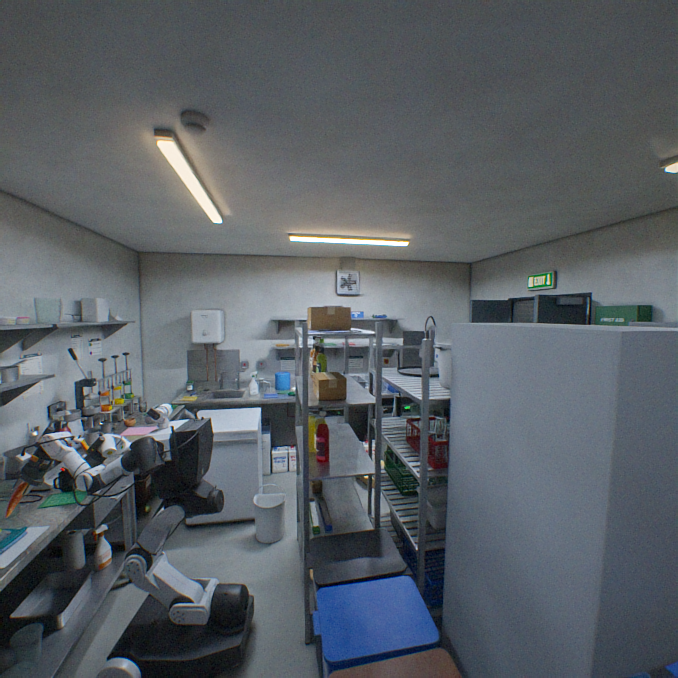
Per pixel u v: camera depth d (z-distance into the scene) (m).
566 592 0.900
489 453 1.259
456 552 1.498
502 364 1.183
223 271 4.014
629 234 2.466
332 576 1.410
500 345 1.193
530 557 1.041
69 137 1.332
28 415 2.097
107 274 3.124
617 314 2.438
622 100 1.087
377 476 1.753
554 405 0.952
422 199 2.104
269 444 3.654
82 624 1.579
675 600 0.857
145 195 2.018
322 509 2.063
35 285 2.174
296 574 2.240
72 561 1.912
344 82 1.034
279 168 1.661
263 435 3.633
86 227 2.735
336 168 1.662
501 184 1.844
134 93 1.072
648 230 2.329
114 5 0.750
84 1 0.736
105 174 1.702
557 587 0.932
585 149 1.429
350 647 1.094
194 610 1.605
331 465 1.869
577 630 0.861
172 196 2.042
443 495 2.040
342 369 4.370
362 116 1.218
